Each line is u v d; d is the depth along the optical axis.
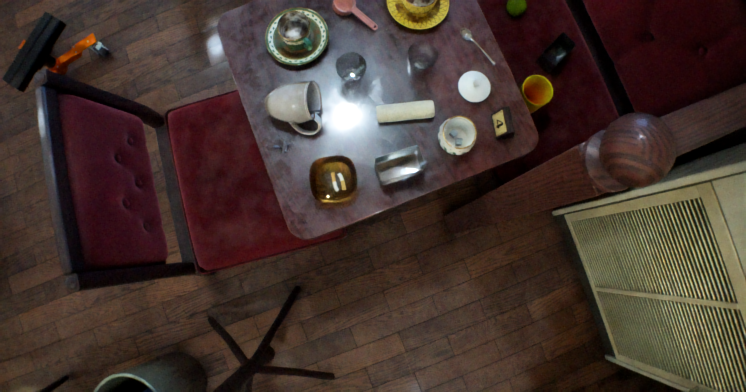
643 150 0.485
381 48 1.104
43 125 0.915
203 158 1.311
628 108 1.384
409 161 1.074
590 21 1.413
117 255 1.004
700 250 0.961
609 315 1.511
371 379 1.647
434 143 1.081
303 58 1.087
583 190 0.622
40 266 1.681
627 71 1.238
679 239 1.012
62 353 1.647
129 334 1.658
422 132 1.084
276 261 1.688
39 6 1.792
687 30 1.000
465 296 1.678
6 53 1.771
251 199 1.299
